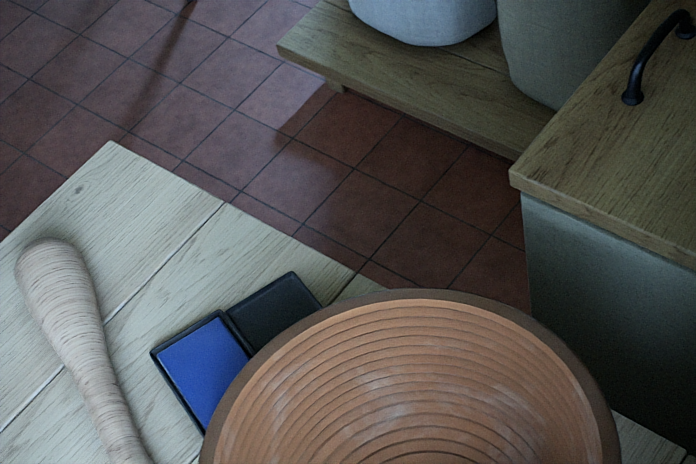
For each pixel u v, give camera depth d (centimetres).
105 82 246.8
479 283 201.0
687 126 110.2
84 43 255.4
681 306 108.1
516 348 82.6
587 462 77.4
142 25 255.8
